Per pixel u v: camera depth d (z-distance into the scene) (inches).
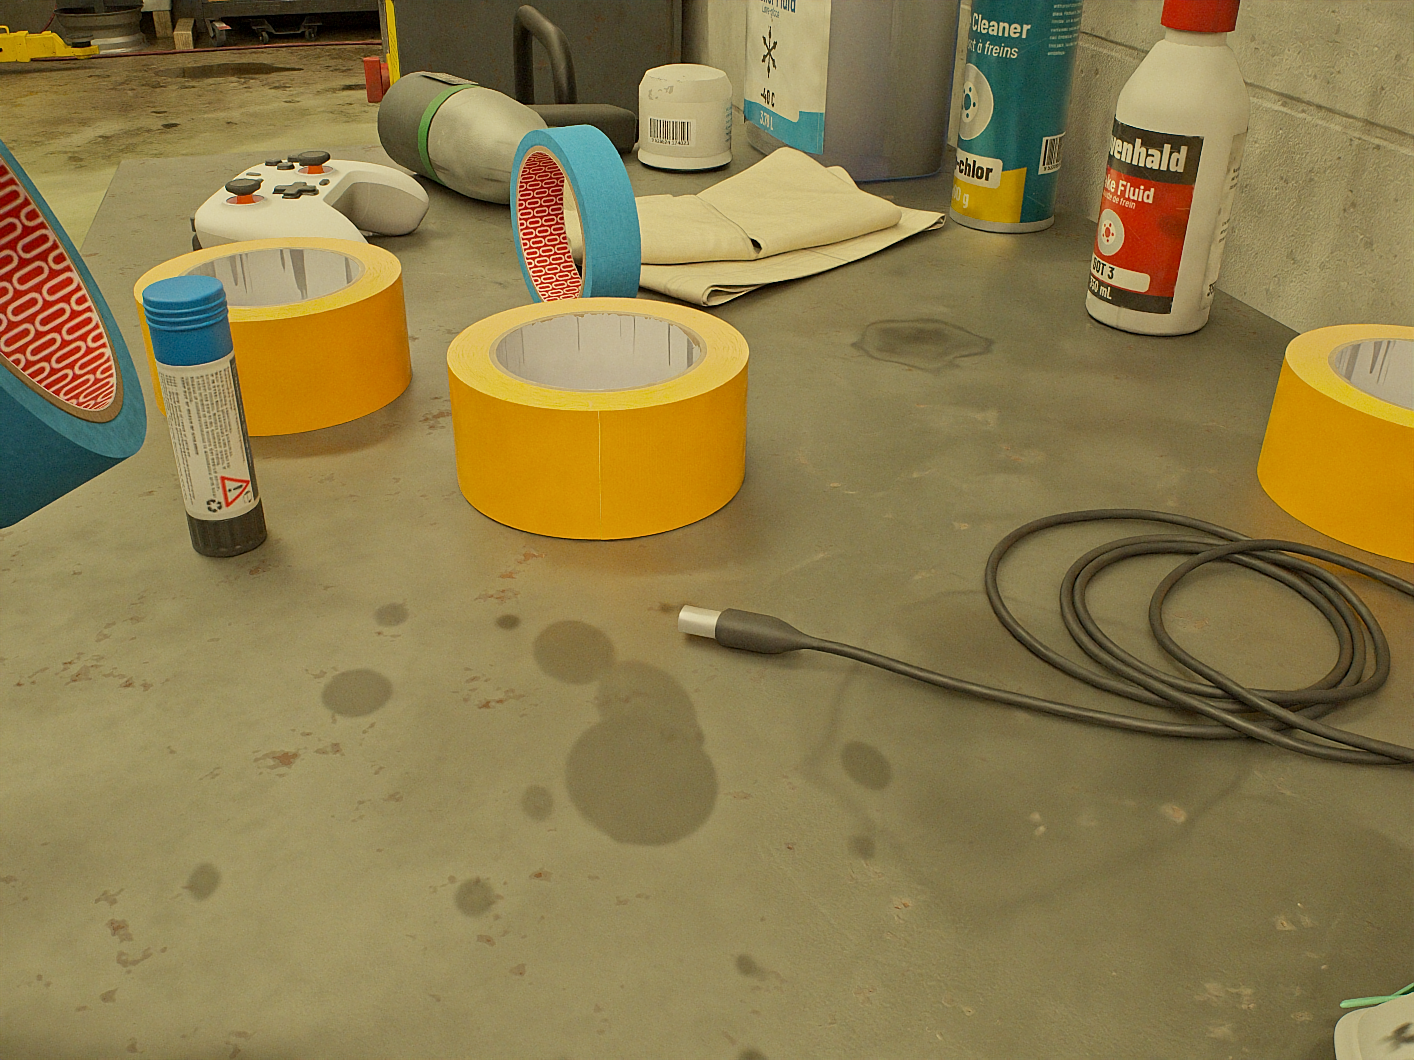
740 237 28.12
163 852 12.59
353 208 28.90
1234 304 26.98
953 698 14.97
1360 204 24.66
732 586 17.03
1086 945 11.73
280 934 11.71
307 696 14.83
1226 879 12.46
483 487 18.33
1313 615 16.58
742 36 59.32
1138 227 24.28
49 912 11.87
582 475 17.50
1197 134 23.14
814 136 34.27
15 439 7.79
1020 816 13.24
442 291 26.92
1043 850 12.81
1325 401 17.93
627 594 16.83
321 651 15.62
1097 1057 10.66
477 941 11.69
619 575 17.23
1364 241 24.69
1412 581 17.34
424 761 13.87
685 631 15.82
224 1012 10.93
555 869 12.51
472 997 11.14
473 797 13.39
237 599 16.59
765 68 35.98
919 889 12.33
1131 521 18.71
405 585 16.94
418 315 25.67
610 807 13.29
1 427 7.66
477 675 15.24
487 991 11.20
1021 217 30.87
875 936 11.81
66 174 172.02
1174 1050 10.72
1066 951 11.67
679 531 18.28
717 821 13.13
